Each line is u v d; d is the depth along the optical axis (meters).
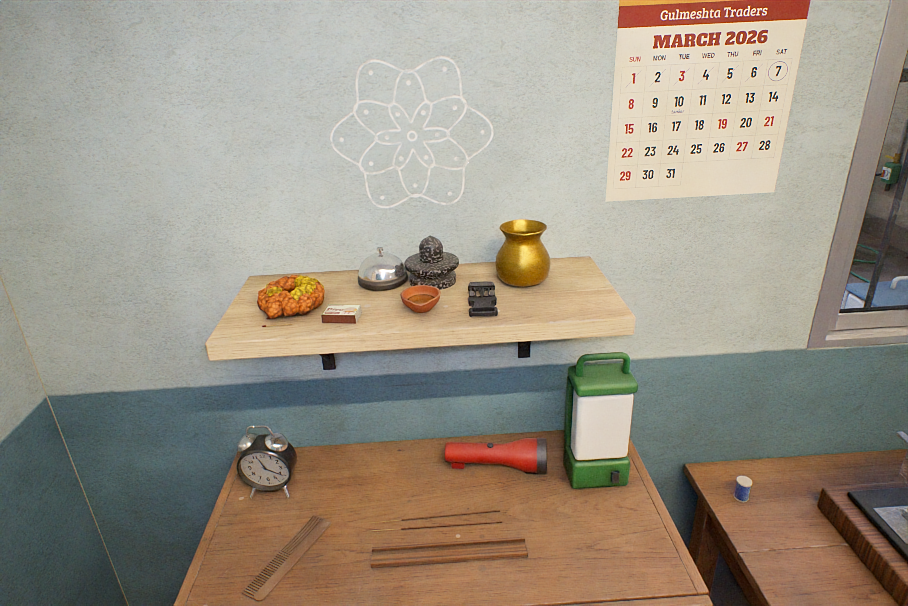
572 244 1.081
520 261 0.946
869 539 1.030
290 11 0.902
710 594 1.492
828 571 1.034
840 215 1.084
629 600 0.883
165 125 0.963
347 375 1.176
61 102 0.941
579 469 1.061
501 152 1.006
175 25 0.903
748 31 0.943
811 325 1.178
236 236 1.046
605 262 1.099
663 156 1.020
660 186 1.042
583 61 0.951
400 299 0.956
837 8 0.936
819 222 1.086
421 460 1.175
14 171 0.982
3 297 1.060
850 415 1.275
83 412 1.183
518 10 0.916
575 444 1.051
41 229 1.025
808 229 1.091
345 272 1.070
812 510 1.159
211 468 1.256
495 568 0.938
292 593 0.913
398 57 0.936
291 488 1.120
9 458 1.051
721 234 1.087
